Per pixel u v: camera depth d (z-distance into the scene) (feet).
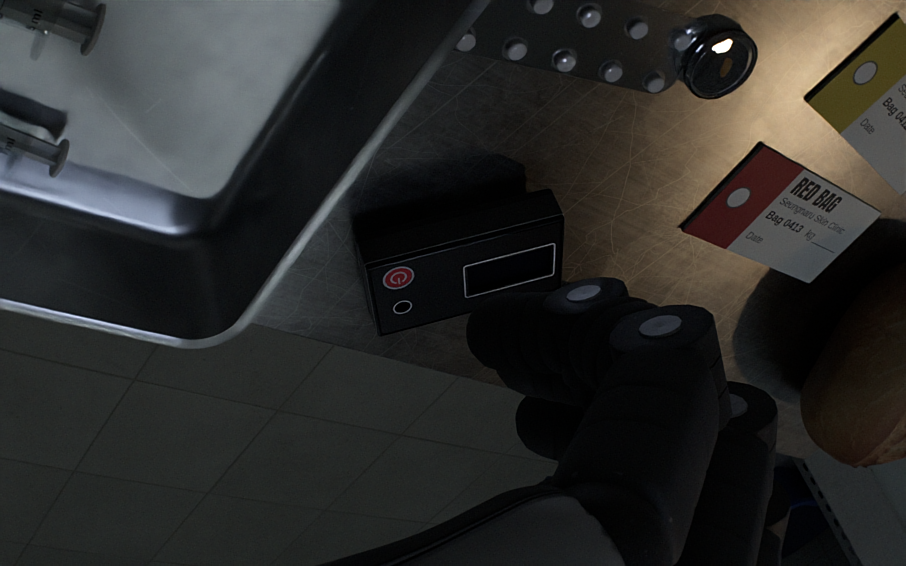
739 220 1.465
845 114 1.355
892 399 1.633
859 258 1.668
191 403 5.719
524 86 1.154
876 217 1.577
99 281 1.049
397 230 1.220
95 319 1.014
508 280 1.298
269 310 1.309
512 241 1.230
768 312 1.704
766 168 1.392
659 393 0.504
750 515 0.551
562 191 1.311
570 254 1.415
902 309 1.625
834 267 1.664
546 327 0.661
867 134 1.404
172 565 7.079
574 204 1.337
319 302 1.328
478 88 1.135
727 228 1.471
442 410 6.575
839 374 1.701
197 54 0.979
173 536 6.776
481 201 1.268
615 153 1.286
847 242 1.605
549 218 1.227
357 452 6.650
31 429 5.441
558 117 1.208
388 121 0.941
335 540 7.501
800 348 1.841
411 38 0.923
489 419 6.840
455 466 7.185
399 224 1.264
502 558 0.392
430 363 1.508
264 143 1.087
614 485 0.445
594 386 0.622
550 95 1.177
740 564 0.514
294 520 7.087
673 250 1.483
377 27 0.969
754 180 1.405
